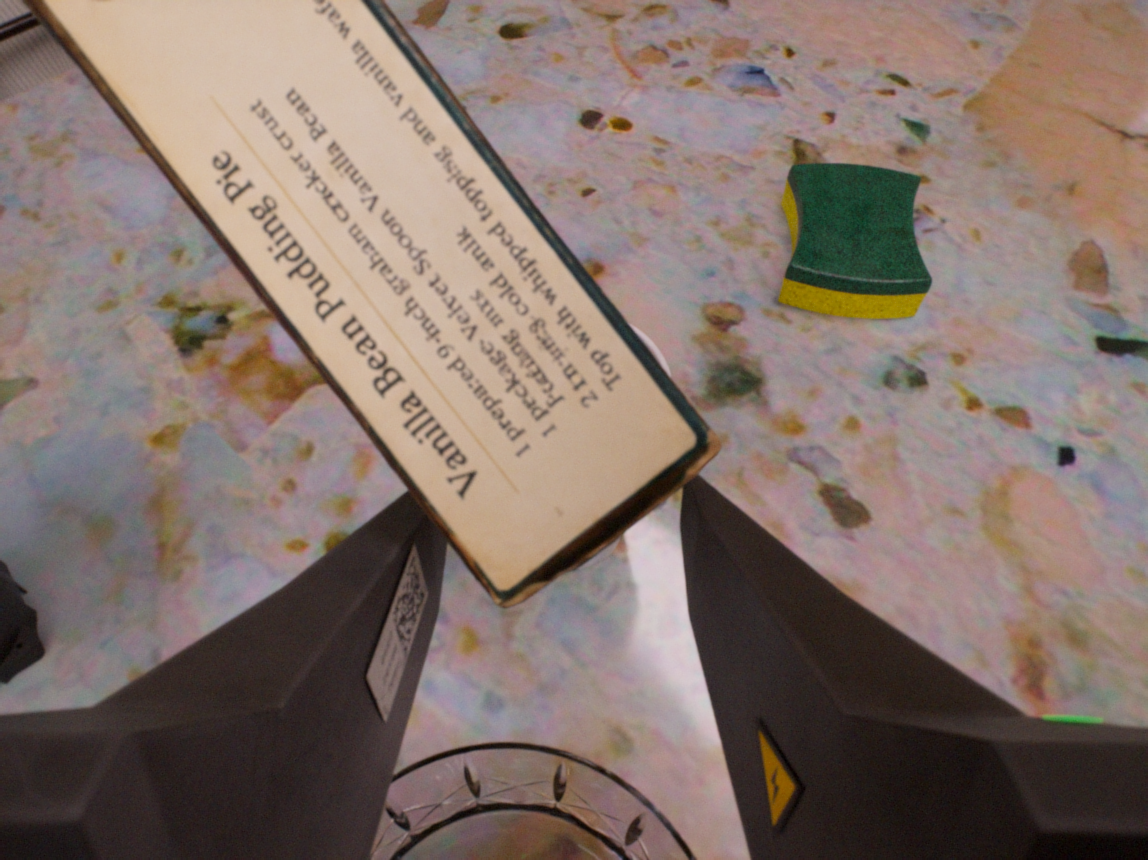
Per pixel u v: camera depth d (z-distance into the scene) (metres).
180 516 0.363
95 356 0.415
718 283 0.437
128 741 0.050
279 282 0.095
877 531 0.354
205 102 0.096
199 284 0.442
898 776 0.062
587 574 0.344
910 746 0.060
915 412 0.389
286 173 0.095
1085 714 0.310
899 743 0.062
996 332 0.415
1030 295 0.429
